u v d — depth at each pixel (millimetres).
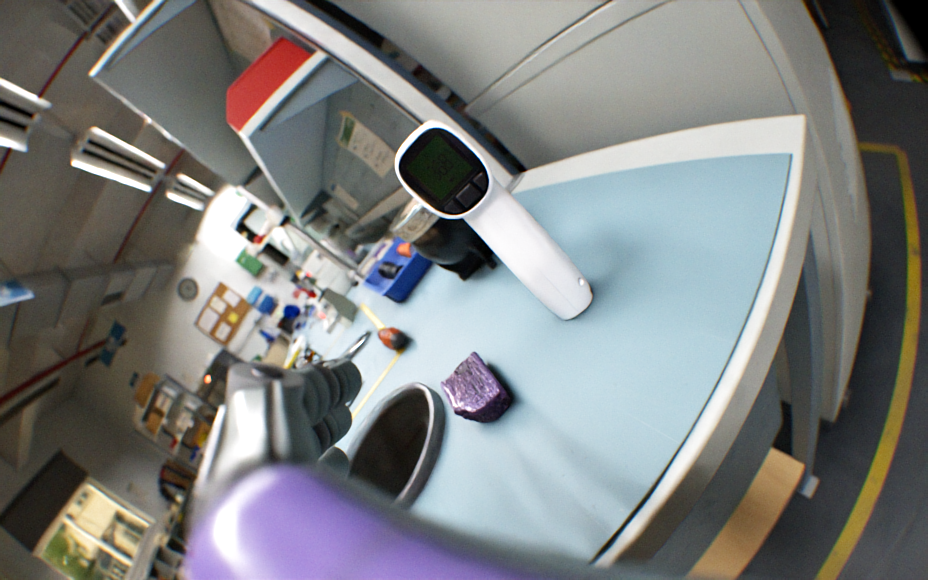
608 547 122
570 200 316
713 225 157
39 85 869
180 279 4107
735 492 307
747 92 179
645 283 185
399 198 874
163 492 3527
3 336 1170
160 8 296
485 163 175
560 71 341
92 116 1599
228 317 4410
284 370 64
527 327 261
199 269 4160
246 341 4568
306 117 564
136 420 3946
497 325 297
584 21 248
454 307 390
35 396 1950
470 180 182
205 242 4081
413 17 385
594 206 275
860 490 273
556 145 488
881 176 329
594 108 362
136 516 3390
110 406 4110
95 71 287
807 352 217
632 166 262
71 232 1985
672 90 252
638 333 172
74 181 1880
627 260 208
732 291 130
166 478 4254
